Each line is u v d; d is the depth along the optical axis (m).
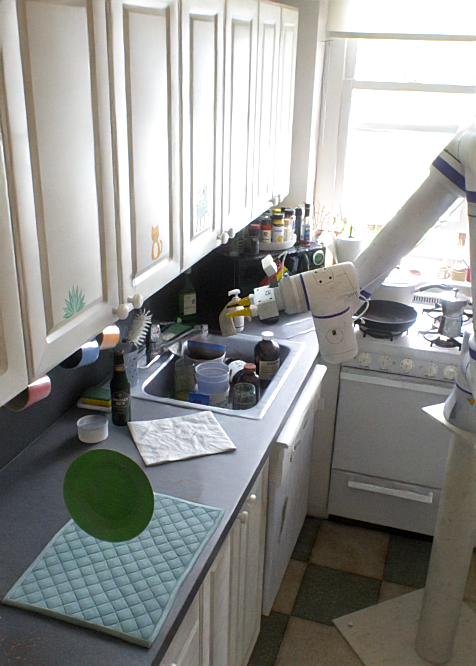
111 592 1.417
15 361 1.254
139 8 1.518
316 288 1.727
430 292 3.084
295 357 2.517
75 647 1.291
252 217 2.594
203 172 2.028
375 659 2.397
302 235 2.990
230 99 2.177
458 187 1.718
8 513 1.649
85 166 1.388
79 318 1.466
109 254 1.542
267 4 2.383
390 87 3.051
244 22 2.198
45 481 1.773
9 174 1.164
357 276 1.858
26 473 1.803
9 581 1.443
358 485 2.861
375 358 2.684
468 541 2.180
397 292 2.846
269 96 2.573
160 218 1.781
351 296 1.743
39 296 1.298
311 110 3.017
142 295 1.744
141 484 1.387
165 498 1.712
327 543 2.971
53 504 1.686
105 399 2.110
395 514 2.912
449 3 2.823
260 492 2.042
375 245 1.833
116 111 1.476
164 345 2.462
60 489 1.743
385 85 3.054
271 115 2.643
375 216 3.285
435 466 2.770
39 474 1.801
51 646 1.291
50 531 1.593
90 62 1.361
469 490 2.097
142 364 2.403
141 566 1.490
